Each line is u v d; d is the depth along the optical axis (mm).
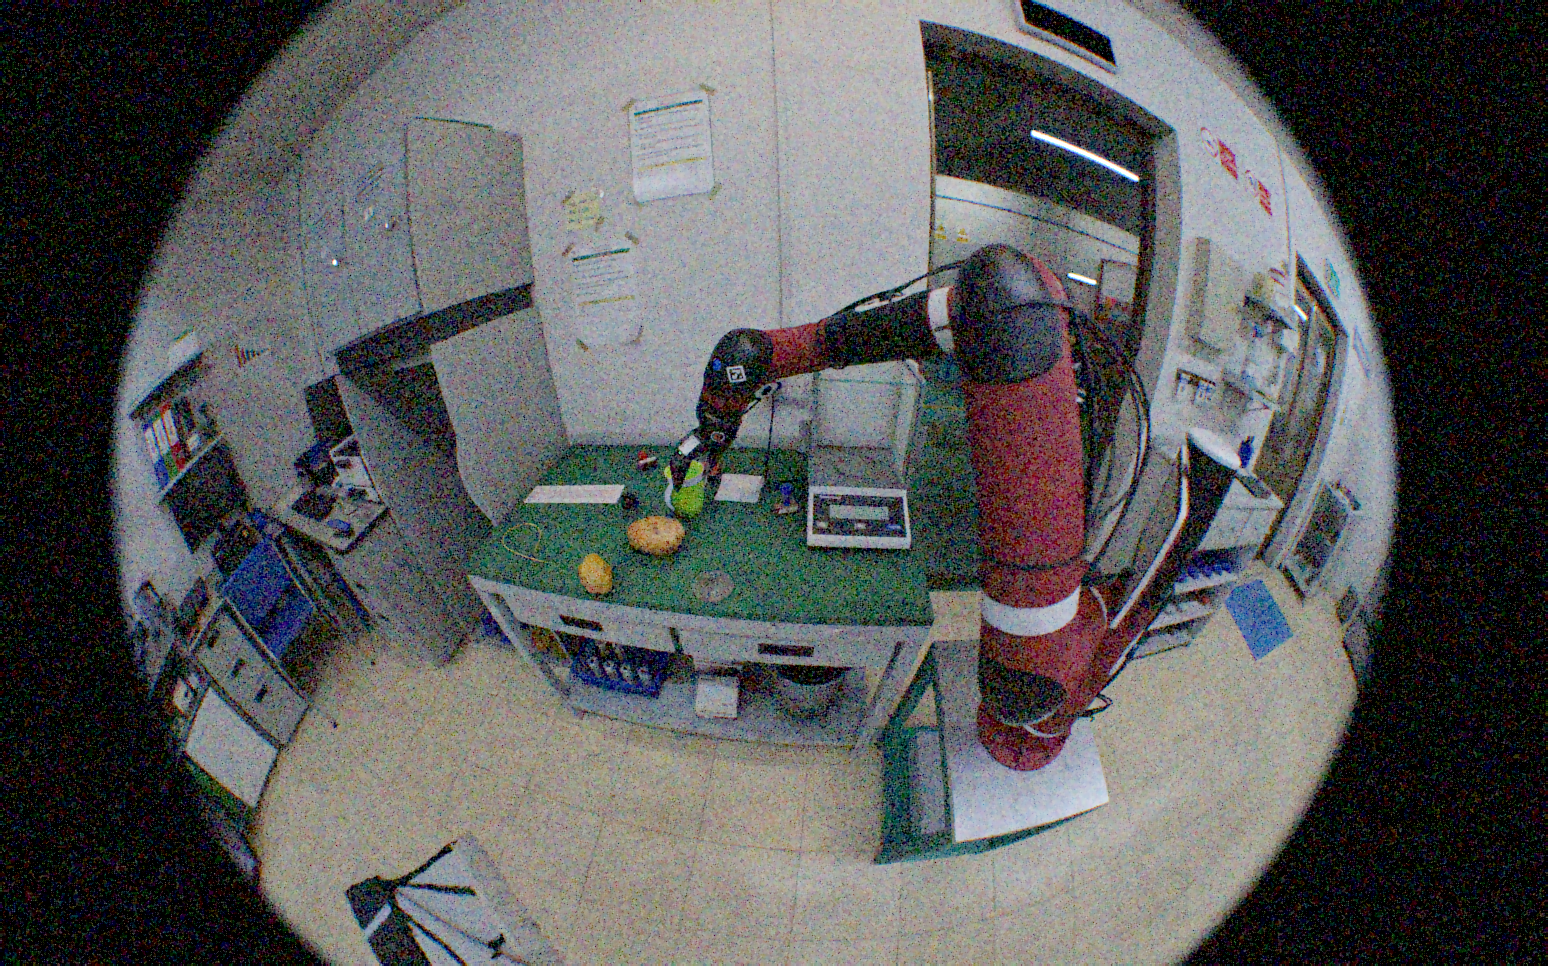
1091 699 406
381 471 937
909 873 690
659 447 1182
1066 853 571
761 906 652
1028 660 291
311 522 911
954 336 298
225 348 558
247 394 789
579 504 943
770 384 617
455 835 682
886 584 697
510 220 786
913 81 561
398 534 1066
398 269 527
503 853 686
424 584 1183
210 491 515
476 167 597
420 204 486
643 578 732
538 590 724
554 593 718
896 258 840
